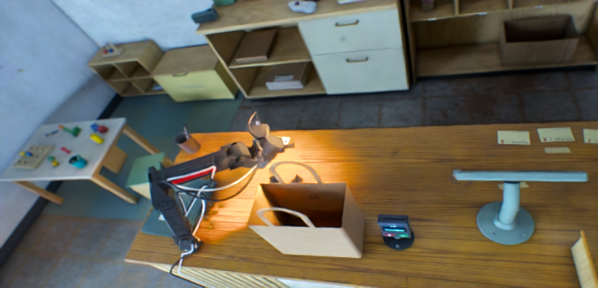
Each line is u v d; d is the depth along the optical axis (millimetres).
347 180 1313
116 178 2971
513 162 1188
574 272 941
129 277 2323
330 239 992
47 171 2480
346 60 2483
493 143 1254
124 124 2675
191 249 1259
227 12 2488
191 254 1280
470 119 2435
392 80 2580
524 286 950
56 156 2567
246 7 2462
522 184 1132
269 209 851
